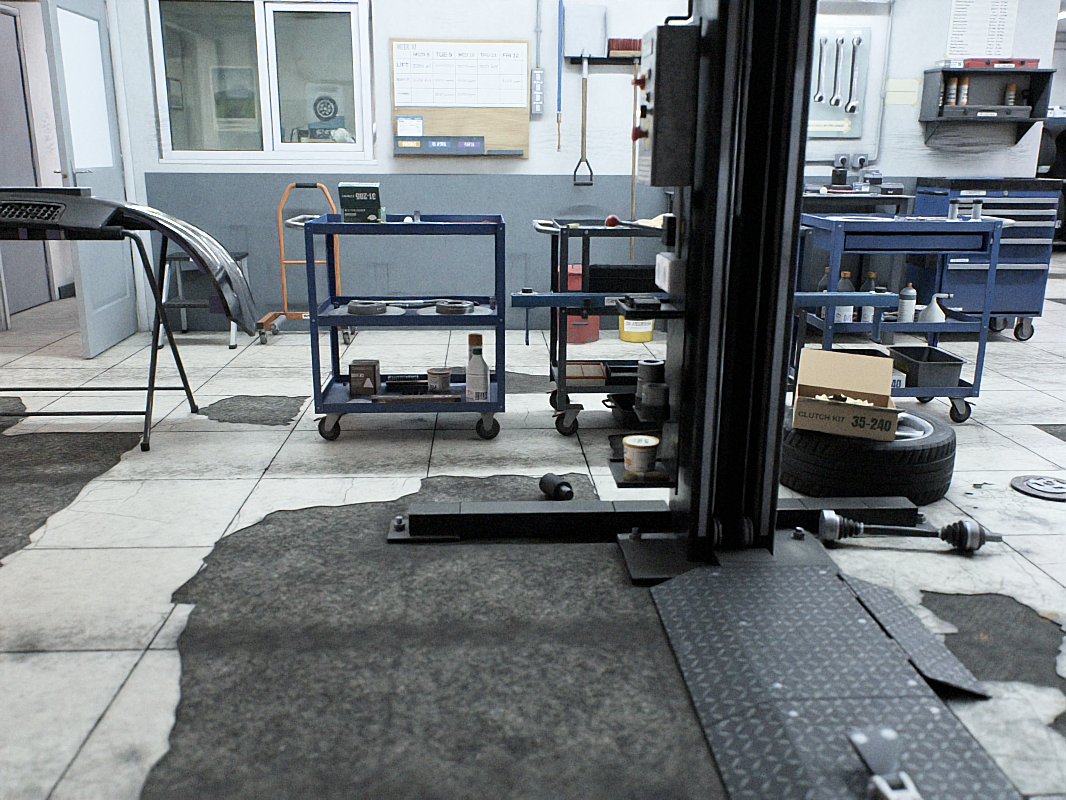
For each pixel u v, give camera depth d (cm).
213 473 343.8
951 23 582.9
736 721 191.2
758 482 264.6
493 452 369.8
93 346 529.2
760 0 254.5
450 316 366.8
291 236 596.7
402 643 227.4
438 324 367.4
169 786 176.0
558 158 592.6
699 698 203.0
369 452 368.8
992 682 211.7
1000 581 261.6
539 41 571.8
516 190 596.2
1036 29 586.7
